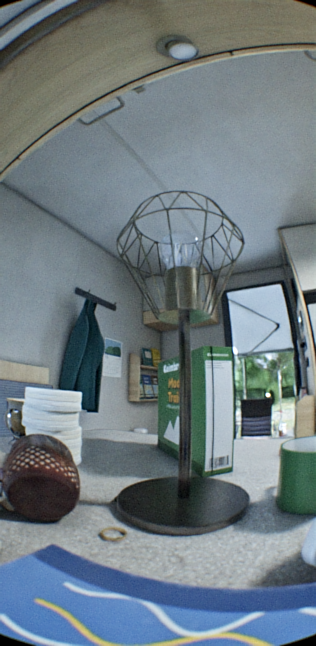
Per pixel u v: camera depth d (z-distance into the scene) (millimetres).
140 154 908
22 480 139
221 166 966
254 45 129
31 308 1131
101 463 355
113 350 1650
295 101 485
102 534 126
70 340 1268
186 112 653
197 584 60
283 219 1326
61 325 1294
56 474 157
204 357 359
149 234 1583
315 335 1125
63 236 1392
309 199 1099
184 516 156
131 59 202
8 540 86
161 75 249
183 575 72
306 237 1306
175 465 358
